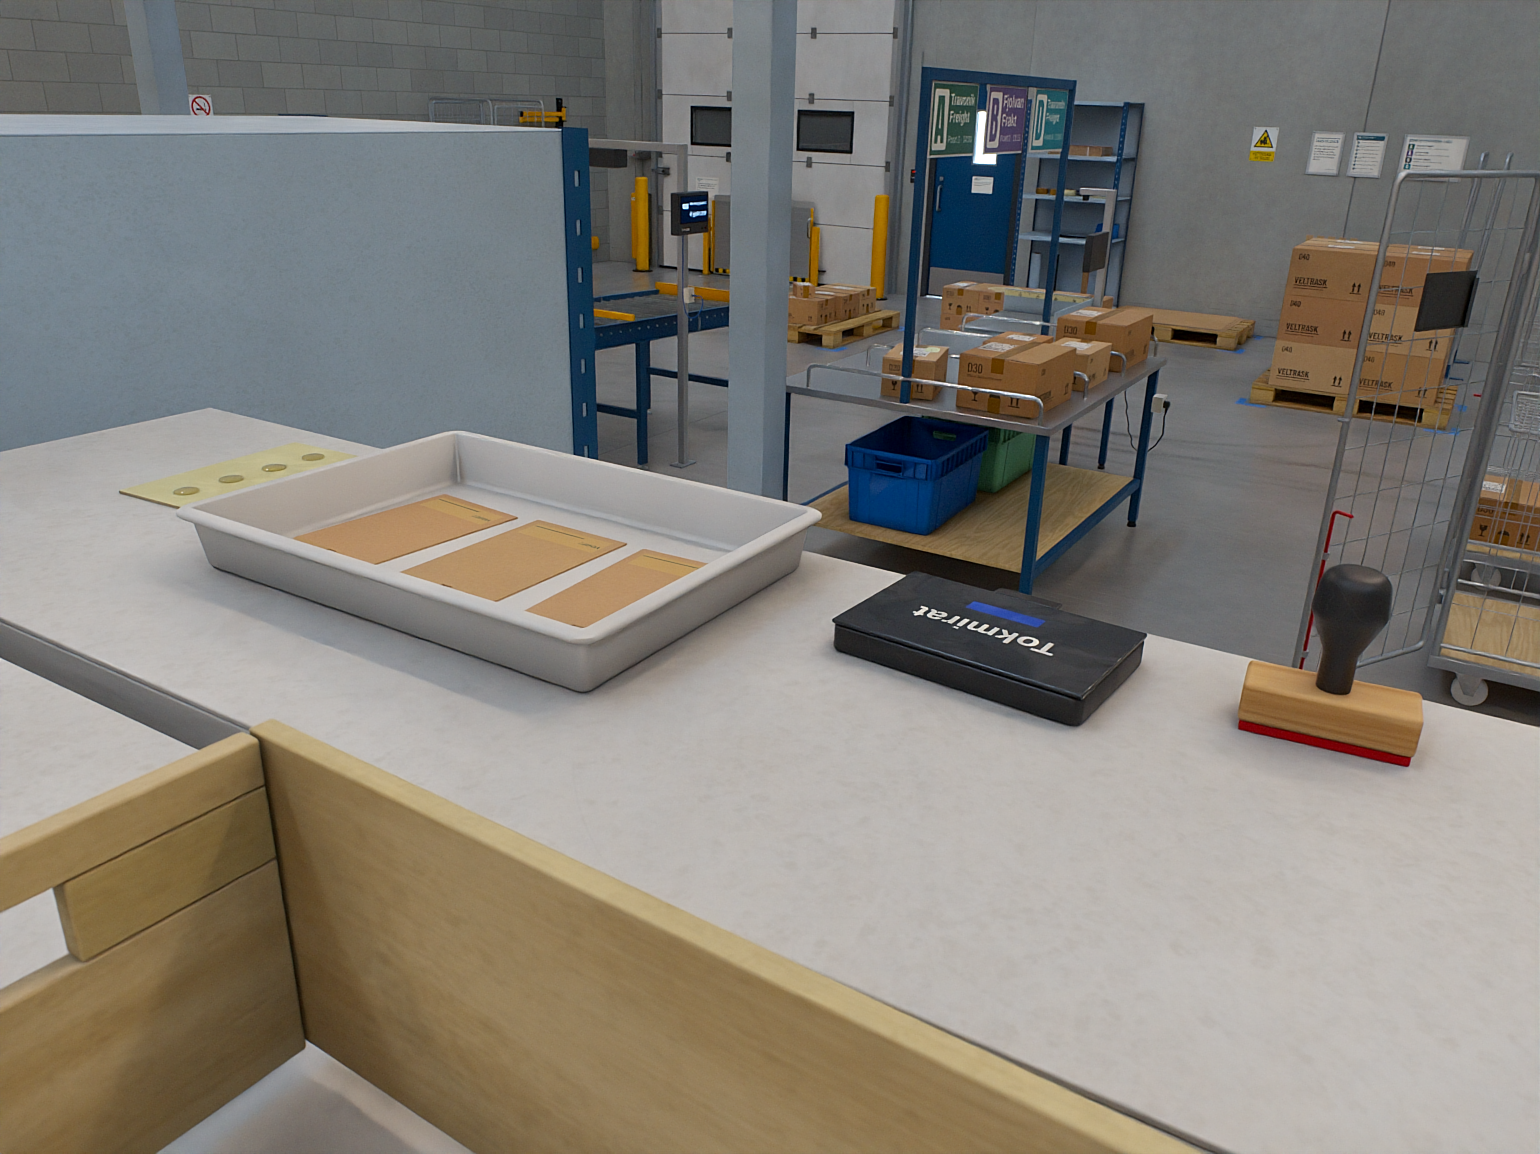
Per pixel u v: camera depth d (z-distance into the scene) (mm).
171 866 230
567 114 12910
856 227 12150
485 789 390
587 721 434
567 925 203
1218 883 354
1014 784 402
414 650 484
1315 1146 264
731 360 4378
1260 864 363
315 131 985
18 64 8230
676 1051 197
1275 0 9699
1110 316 5140
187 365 924
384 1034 250
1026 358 4228
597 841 364
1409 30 9288
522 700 447
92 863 216
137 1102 236
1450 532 3765
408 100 11086
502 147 1154
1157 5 10164
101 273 853
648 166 13363
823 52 11749
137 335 885
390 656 479
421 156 1074
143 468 700
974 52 11091
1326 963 322
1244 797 398
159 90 5632
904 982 310
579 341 1310
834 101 11846
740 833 370
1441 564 3808
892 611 499
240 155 924
